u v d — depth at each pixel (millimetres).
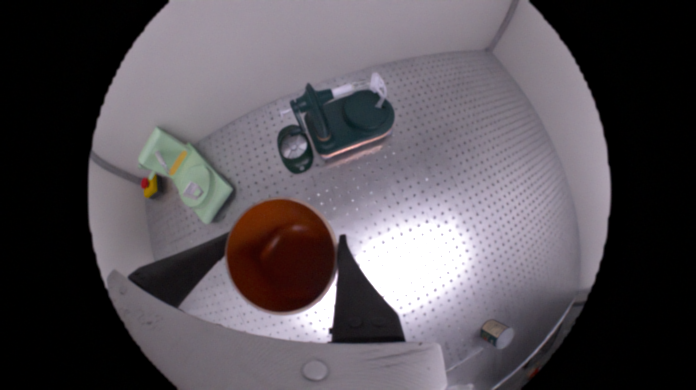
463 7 413
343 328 55
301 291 189
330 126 531
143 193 541
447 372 407
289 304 147
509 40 521
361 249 505
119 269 283
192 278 90
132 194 470
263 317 467
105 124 205
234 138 578
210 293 478
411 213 522
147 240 494
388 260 498
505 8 376
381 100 485
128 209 430
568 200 514
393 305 473
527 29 374
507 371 377
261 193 540
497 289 467
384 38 514
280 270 196
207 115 506
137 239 439
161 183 548
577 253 460
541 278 460
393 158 554
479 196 528
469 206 522
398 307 471
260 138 577
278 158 560
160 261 76
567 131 455
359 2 365
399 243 507
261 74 478
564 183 529
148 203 539
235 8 259
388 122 528
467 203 524
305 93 386
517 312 442
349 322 56
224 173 555
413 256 499
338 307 66
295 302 160
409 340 449
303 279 194
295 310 115
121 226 367
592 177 353
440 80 615
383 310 62
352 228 517
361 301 68
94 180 216
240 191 542
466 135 568
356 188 538
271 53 428
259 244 184
